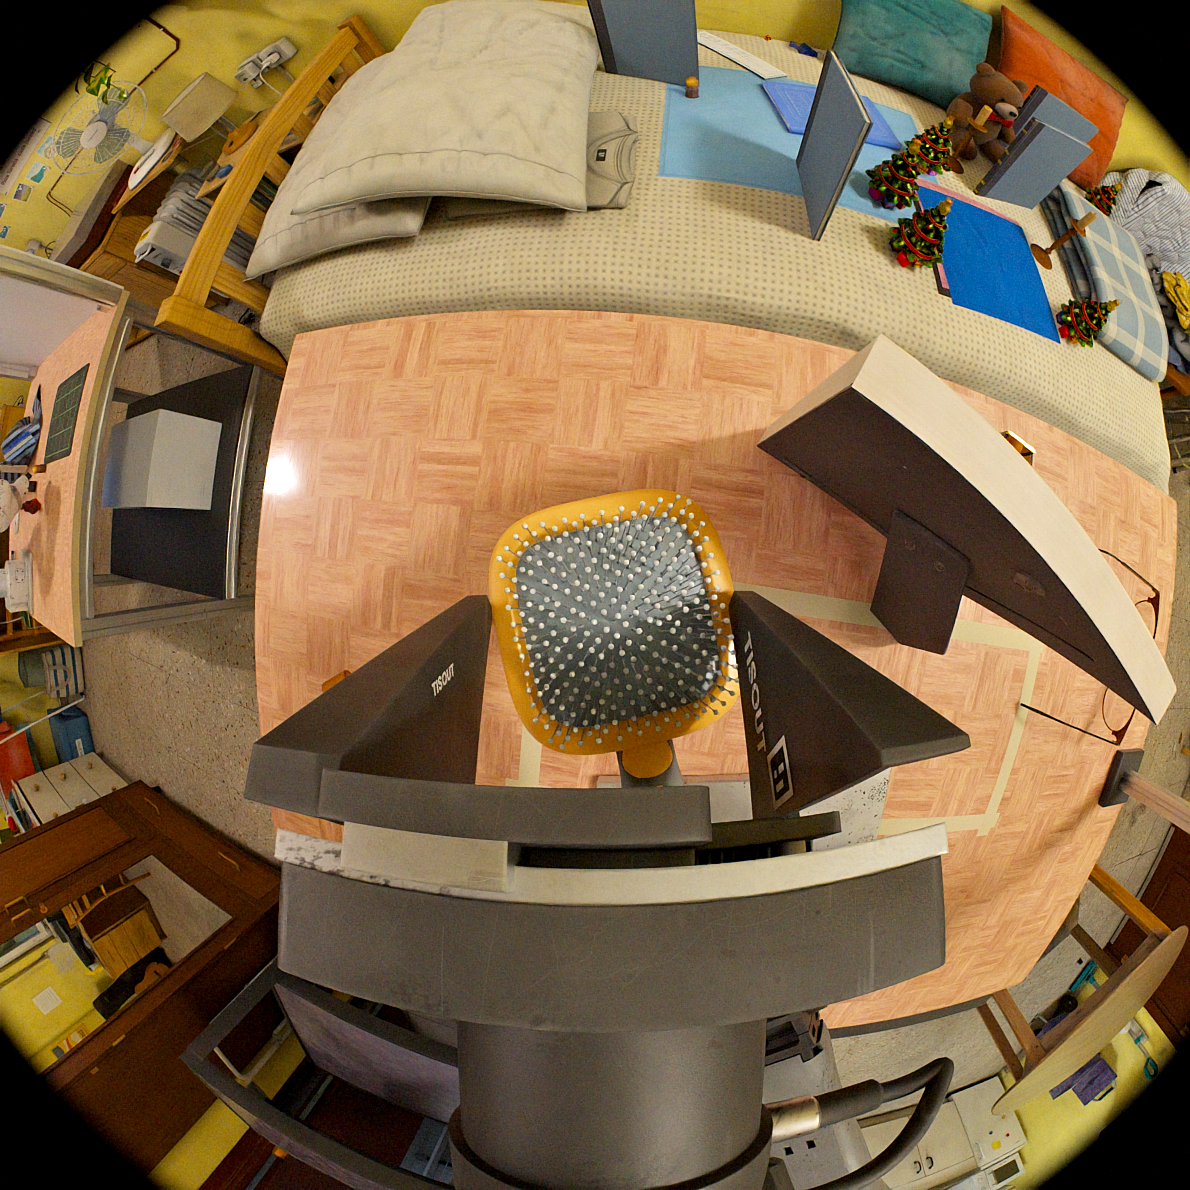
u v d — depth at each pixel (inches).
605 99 19.84
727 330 10.82
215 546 42.71
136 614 30.48
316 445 12.58
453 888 2.09
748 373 10.87
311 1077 27.77
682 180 20.15
